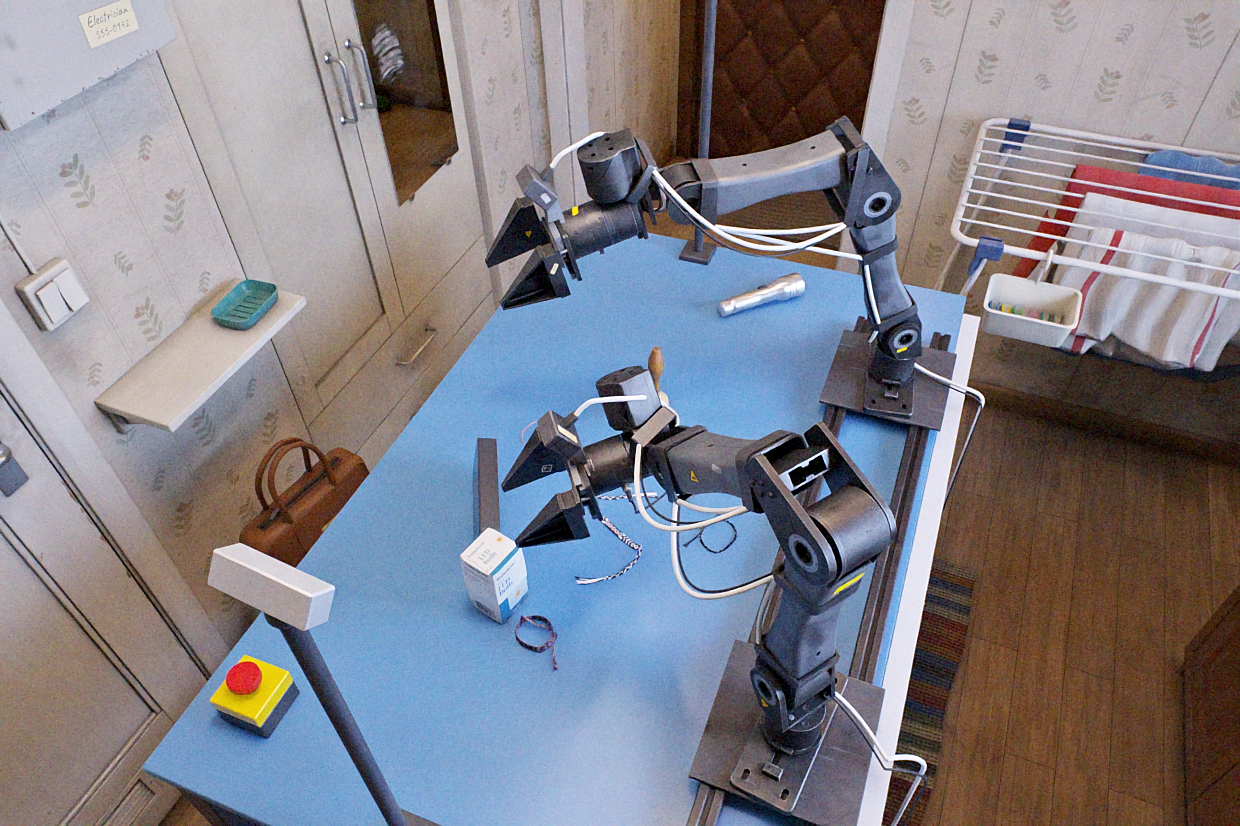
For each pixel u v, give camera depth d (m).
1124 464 2.577
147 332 1.545
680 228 3.454
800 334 1.610
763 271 1.742
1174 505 2.471
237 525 1.903
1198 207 1.910
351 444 2.256
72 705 1.634
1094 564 2.345
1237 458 2.544
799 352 1.577
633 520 1.329
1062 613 2.247
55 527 1.480
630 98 3.241
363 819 1.041
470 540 1.311
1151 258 1.793
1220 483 2.520
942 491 1.357
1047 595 2.284
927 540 1.295
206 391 1.491
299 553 1.714
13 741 1.536
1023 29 2.027
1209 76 1.952
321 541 1.318
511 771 1.075
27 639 1.504
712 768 1.034
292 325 1.937
